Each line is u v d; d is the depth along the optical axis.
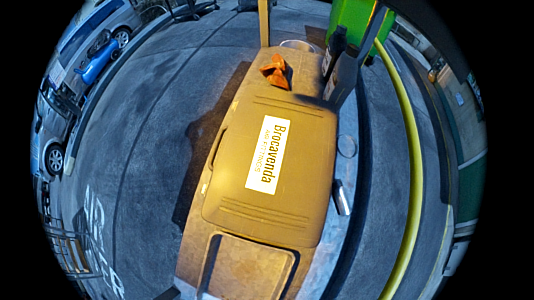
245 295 0.274
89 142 0.897
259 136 0.319
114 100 1.046
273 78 0.446
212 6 1.830
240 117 0.339
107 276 0.397
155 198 0.673
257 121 0.333
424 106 0.807
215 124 0.800
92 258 0.426
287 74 0.498
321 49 1.019
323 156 0.297
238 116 0.340
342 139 0.412
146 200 0.669
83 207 0.629
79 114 0.881
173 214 0.643
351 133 0.417
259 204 0.273
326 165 0.290
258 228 0.258
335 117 0.327
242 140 0.319
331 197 0.359
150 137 0.808
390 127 0.739
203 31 1.283
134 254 0.542
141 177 0.718
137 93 0.998
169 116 0.850
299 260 0.308
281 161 0.298
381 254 0.484
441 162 0.587
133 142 0.810
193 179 0.702
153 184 0.701
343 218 0.336
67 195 0.664
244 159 0.305
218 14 1.522
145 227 0.614
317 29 1.188
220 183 0.290
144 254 0.551
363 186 0.346
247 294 0.275
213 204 0.277
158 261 0.543
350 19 0.597
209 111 0.834
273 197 0.276
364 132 0.406
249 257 0.318
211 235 0.314
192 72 0.986
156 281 0.488
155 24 1.629
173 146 0.772
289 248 0.322
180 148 0.765
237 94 0.488
